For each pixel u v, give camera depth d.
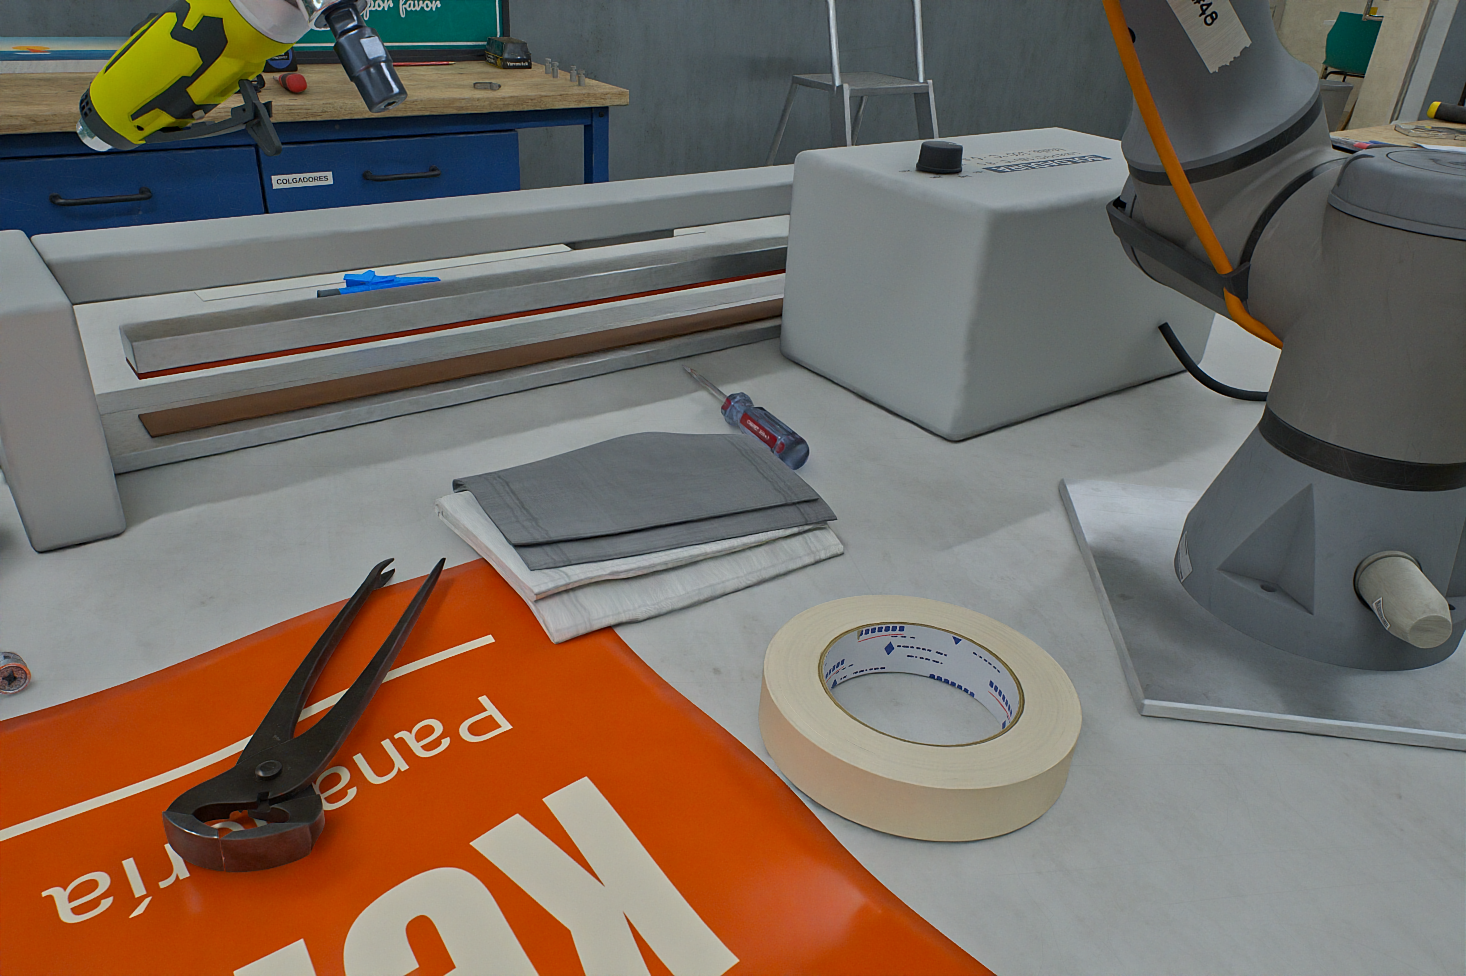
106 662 0.456
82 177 1.767
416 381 0.699
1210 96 0.507
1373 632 0.480
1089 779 0.428
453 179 2.135
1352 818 0.418
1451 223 0.422
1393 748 0.456
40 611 0.485
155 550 0.533
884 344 0.716
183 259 0.571
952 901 0.371
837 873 0.375
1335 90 6.633
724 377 0.773
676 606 0.511
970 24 3.838
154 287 0.568
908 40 3.698
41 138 1.725
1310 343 0.476
